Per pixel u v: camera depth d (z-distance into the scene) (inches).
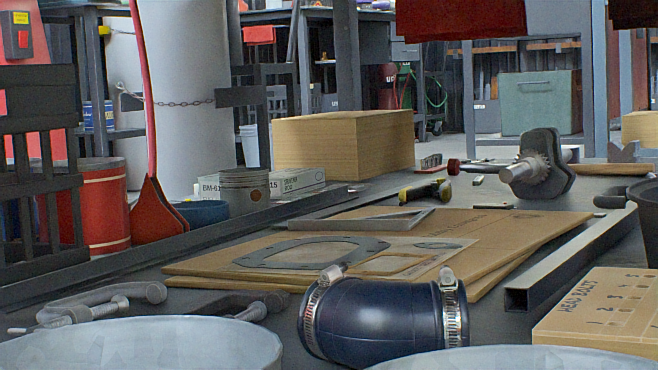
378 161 86.35
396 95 283.00
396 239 49.63
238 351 16.50
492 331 34.08
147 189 55.77
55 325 35.78
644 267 42.96
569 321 27.56
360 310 29.03
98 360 16.98
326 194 69.14
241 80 233.09
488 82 301.57
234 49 105.17
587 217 54.15
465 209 59.03
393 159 89.01
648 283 31.60
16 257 50.74
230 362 16.65
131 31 183.49
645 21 90.78
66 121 46.86
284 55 252.59
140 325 17.12
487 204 61.43
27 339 16.24
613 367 13.47
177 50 93.97
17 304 41.99
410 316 28.55
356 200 68.73
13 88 43.99
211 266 45.53
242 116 233.74
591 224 54.85
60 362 16.64
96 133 157.27
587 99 167.35
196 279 44.27
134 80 184.53
